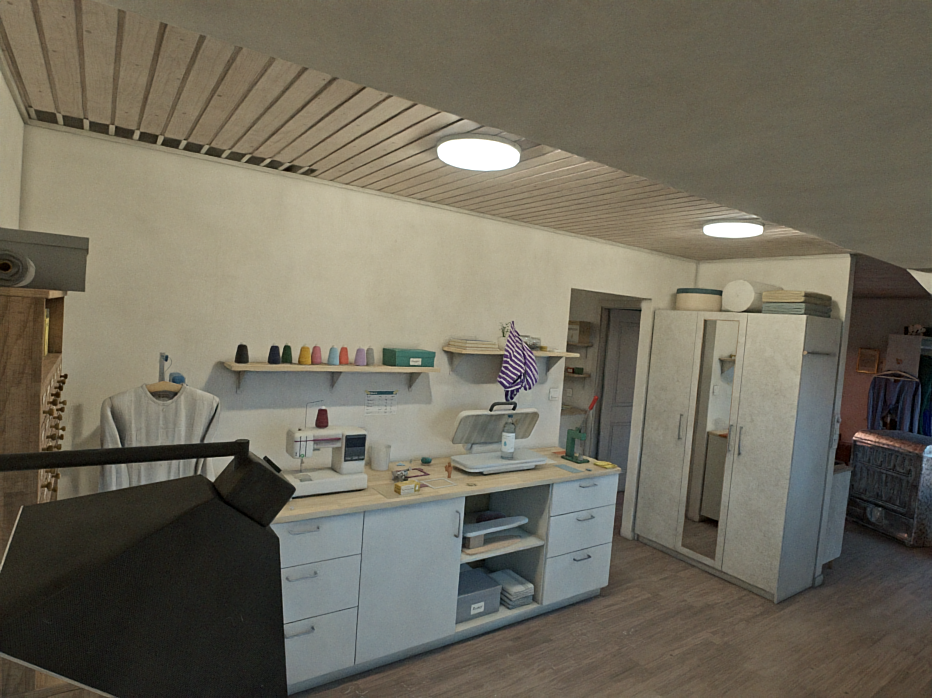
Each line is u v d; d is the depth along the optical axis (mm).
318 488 2608
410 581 2742
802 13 714
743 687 2789
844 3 684
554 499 3276
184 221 2583
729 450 4014
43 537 597
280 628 634
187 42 1456
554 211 3307
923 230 1909
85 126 2265
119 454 608
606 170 2367
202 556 594
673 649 3097
